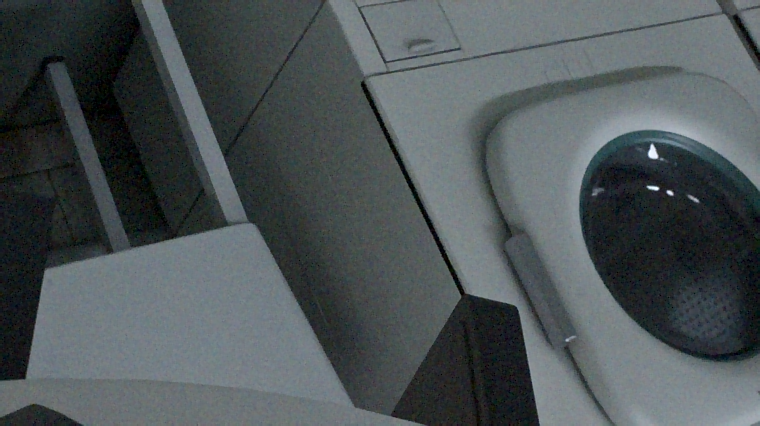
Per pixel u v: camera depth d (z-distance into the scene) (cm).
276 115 199.0
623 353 167.4
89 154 227.0
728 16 218.1
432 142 176.8
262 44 198.2
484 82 185.6
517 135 177.1
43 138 250.9
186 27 217.3
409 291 179.2
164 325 169.6
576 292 168.9
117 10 227.9
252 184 209.6
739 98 198.7
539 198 173.5
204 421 6.8
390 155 176.4
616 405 165.3
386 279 183.3
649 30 204.6
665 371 168.6
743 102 198.7
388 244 181.1
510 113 179.8
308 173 194.5
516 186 173.4
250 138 207.1
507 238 174.5
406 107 177.8
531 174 174.9
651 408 165.4
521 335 10.3
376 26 182.3
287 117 196.5
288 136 197.4
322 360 176.2
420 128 177.1
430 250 173.3
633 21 204.4
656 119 189.7
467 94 183.3
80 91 248.0
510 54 190.1
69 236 244.7
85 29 229.1
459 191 174.9
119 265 171.6
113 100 256.6
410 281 178.6
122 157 256.9
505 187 173.7
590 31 199.4
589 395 168.3
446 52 185.6
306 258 200.3
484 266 170.9
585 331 167.3
